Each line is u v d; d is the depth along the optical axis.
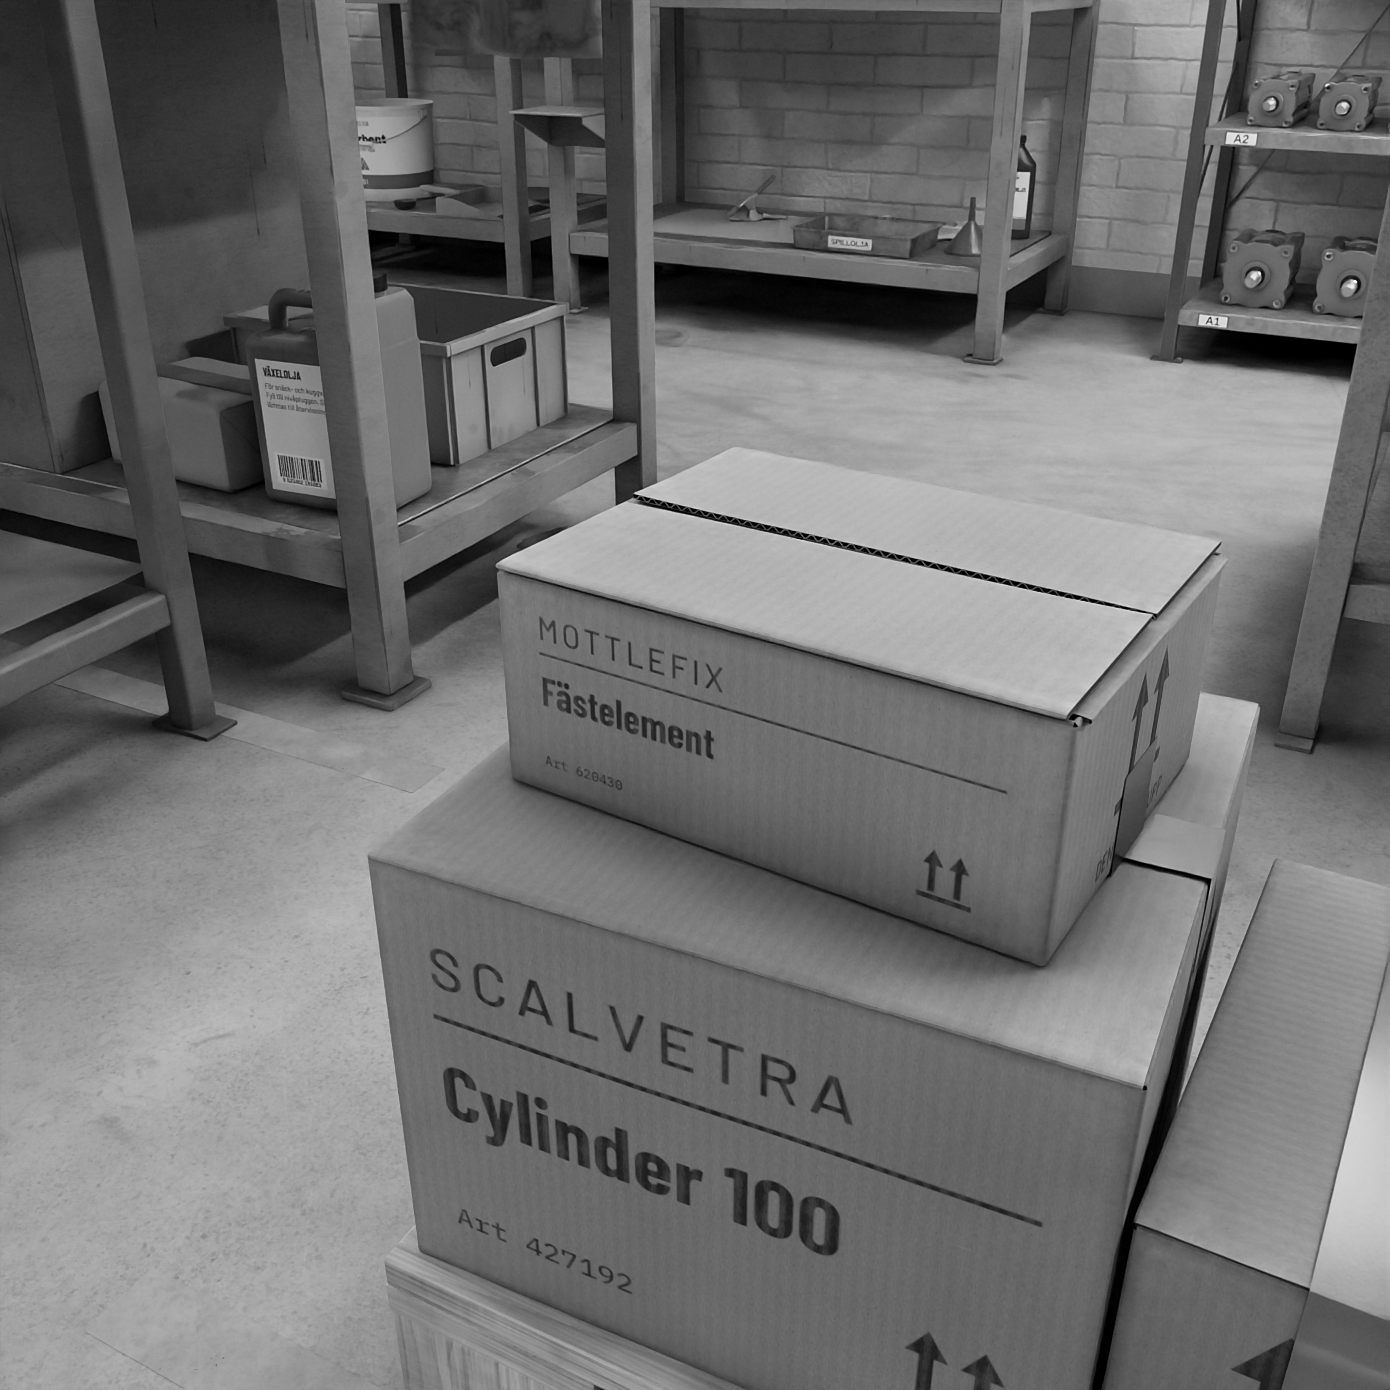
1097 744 0.603
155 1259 1.008
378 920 0.726
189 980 1.285
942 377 3.121
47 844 1.483
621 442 2.132
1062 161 3.509
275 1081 1.170
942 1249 0.648
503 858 0.704
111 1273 0.997
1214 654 1.883
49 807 1.547
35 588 1.575
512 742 0.756
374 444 1.630
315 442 1.779
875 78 3.733
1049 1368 0.649
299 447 1.793
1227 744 0.805
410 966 0.729
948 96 3.665
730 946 0.641
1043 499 2.420
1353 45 3.204
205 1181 1.073
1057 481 2.503
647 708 0.693
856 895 0.666
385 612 1.713
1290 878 0.826
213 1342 0.947
